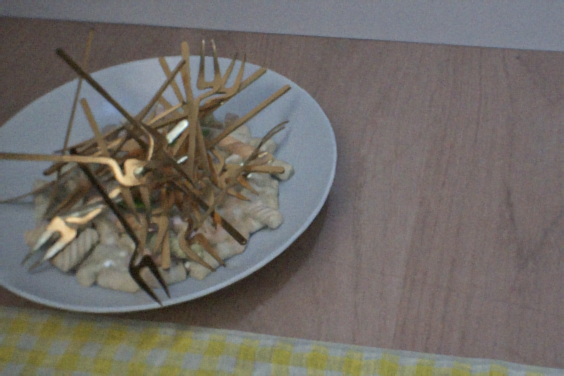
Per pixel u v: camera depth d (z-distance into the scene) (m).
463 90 0.724
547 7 0.732
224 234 0.576
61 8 0.812
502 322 0.550
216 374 0.527
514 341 0.540
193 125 0.585
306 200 0.587
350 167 0.660
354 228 0.614
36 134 0.645
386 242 0.603
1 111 0.724
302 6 0.769
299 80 0.742
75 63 0.581
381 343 0.542
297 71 0.751
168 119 0.611
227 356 0.537
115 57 0.775
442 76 0.739
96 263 0.559
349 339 0.545
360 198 0.635
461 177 0.648
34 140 0.642
